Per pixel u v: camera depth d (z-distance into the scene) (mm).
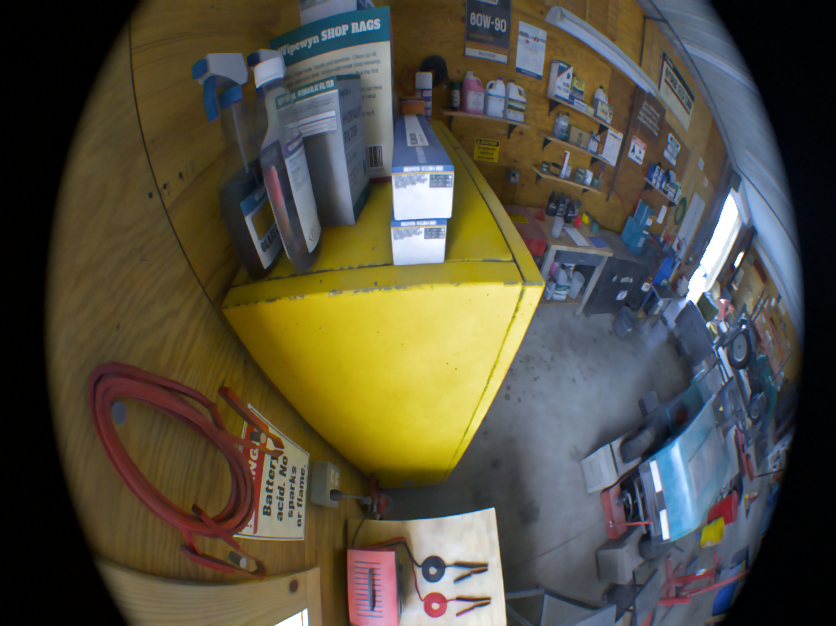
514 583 1047
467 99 1324
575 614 761
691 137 949
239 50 161
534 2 791
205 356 211
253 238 222
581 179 1709
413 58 1213
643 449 965
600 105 1193
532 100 1406
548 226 1906
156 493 64
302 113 213
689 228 2125
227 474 217
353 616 397
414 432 585
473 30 1050
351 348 318
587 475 1382
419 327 299
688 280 2894
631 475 1178
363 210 359
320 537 478
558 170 1693
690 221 2040
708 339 1545
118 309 61
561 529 1222
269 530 278
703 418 546
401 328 298
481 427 1768
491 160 1811
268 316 260
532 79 1277
